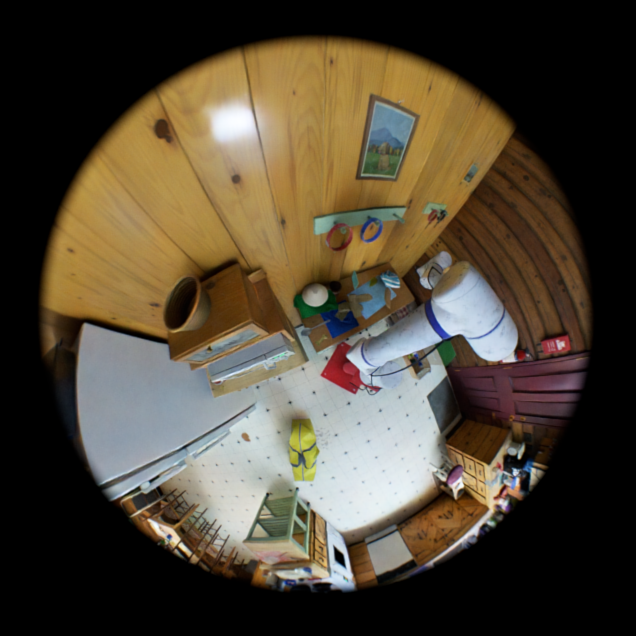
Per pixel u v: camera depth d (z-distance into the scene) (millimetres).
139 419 230
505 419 512
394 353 459
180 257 337
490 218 479
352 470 1141
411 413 1394
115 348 247
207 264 436
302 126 167
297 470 949
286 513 722
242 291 417
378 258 1047
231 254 464
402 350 418
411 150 258
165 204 178
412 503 745
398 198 504
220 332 370
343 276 1088
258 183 281
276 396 1526
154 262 277
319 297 787
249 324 394
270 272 679
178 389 552
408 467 1071
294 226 491
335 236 639
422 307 329
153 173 99
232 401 1025
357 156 282
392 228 732
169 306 319
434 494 734
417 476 976
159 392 412
